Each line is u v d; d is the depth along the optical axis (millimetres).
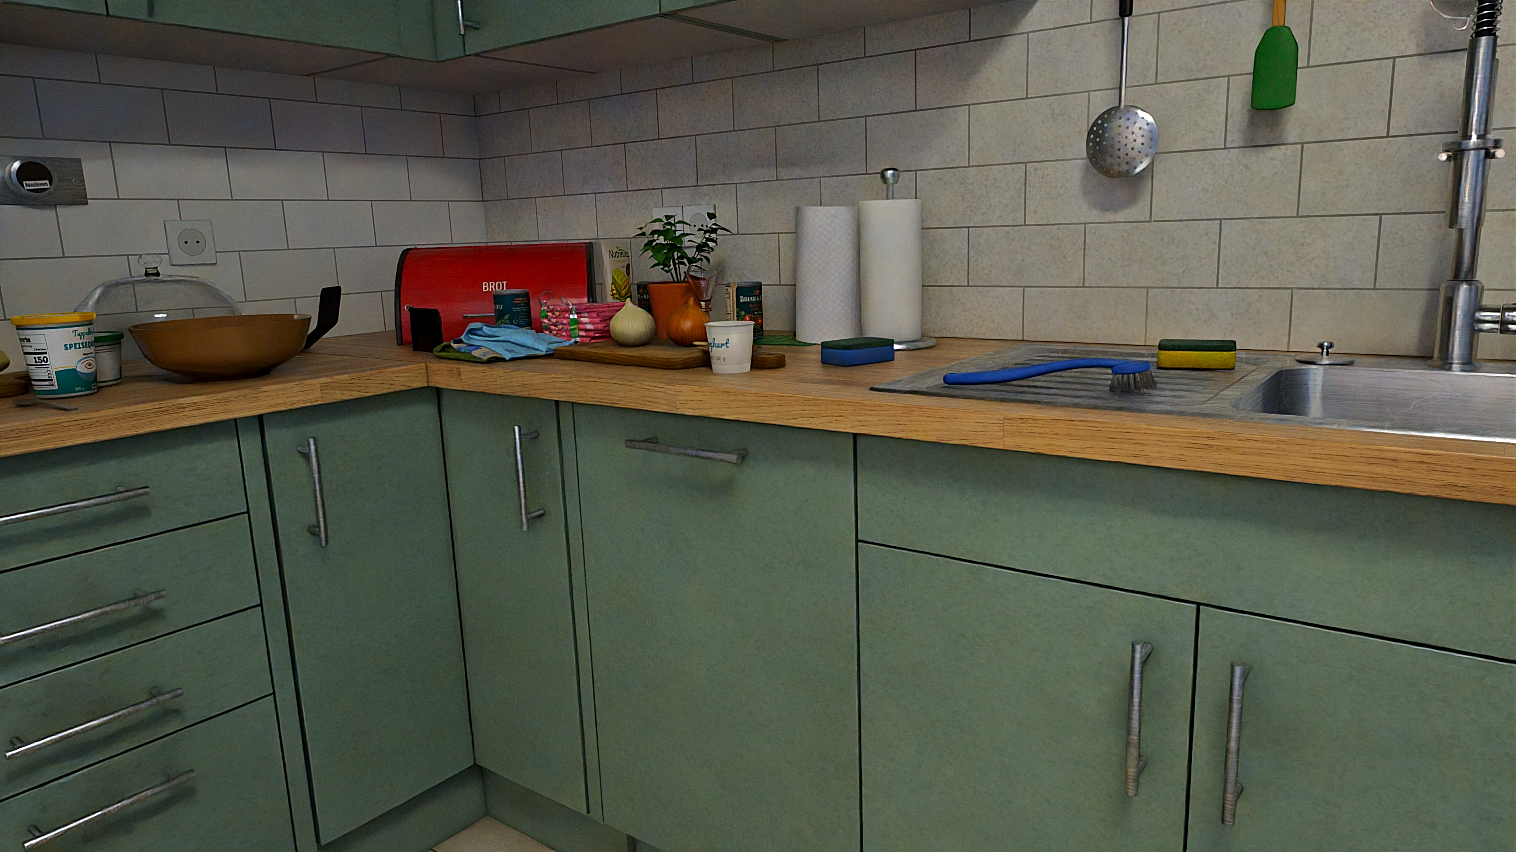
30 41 1601
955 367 1339
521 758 1718
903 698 1209
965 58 1612
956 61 1622
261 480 1444
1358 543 882
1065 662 1072
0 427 1153
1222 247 1432
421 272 1927
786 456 1251
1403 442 831
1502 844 856
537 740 1681
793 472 1249
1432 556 850
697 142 1973
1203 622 976
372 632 1614
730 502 1322
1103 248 1534
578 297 1940
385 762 1656
